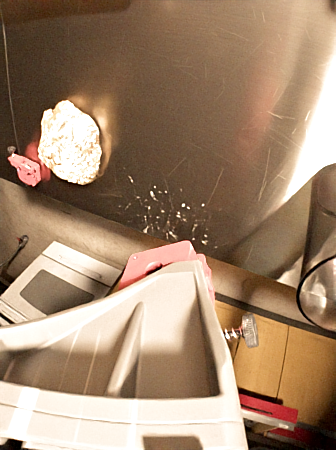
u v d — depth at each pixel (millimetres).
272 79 218
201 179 315
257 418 931
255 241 337
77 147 318
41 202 2069
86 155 329
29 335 68
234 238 348
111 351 71
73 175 350
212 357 52
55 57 286
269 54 205
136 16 225
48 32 266
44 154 349
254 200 303
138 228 410
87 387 59
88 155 331
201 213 345
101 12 232
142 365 66
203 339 73
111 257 2109
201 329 77
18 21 267
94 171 353
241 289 1738
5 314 1630
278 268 347
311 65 195
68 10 241
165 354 69
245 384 1305
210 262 1702
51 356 69
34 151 402
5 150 432
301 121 230
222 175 301
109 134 328
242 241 345
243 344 1501
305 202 277
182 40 227
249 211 314
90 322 83
